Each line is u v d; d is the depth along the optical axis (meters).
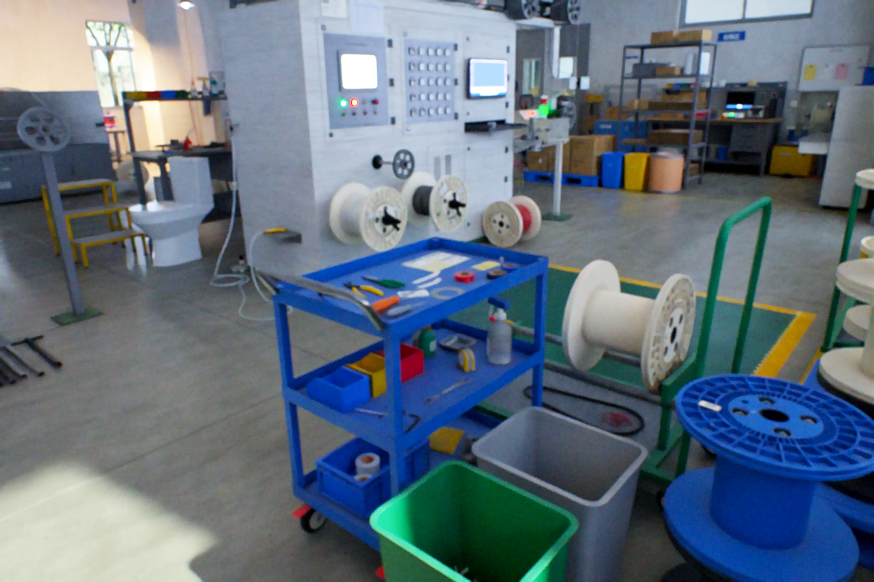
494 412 2.212
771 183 8.086
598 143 7.985
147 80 11.007
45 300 4.008
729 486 1.332
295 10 3.478
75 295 3.641
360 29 3.810
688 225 5.772
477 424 2.177
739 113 8.889
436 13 4.317
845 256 2.551
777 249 4.879
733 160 9.035
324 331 3.395
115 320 3.626
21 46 11.887
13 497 2.037
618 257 4.743
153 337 3.360
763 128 8.473
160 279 4.414
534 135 5.203
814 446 1.201
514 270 1.802
